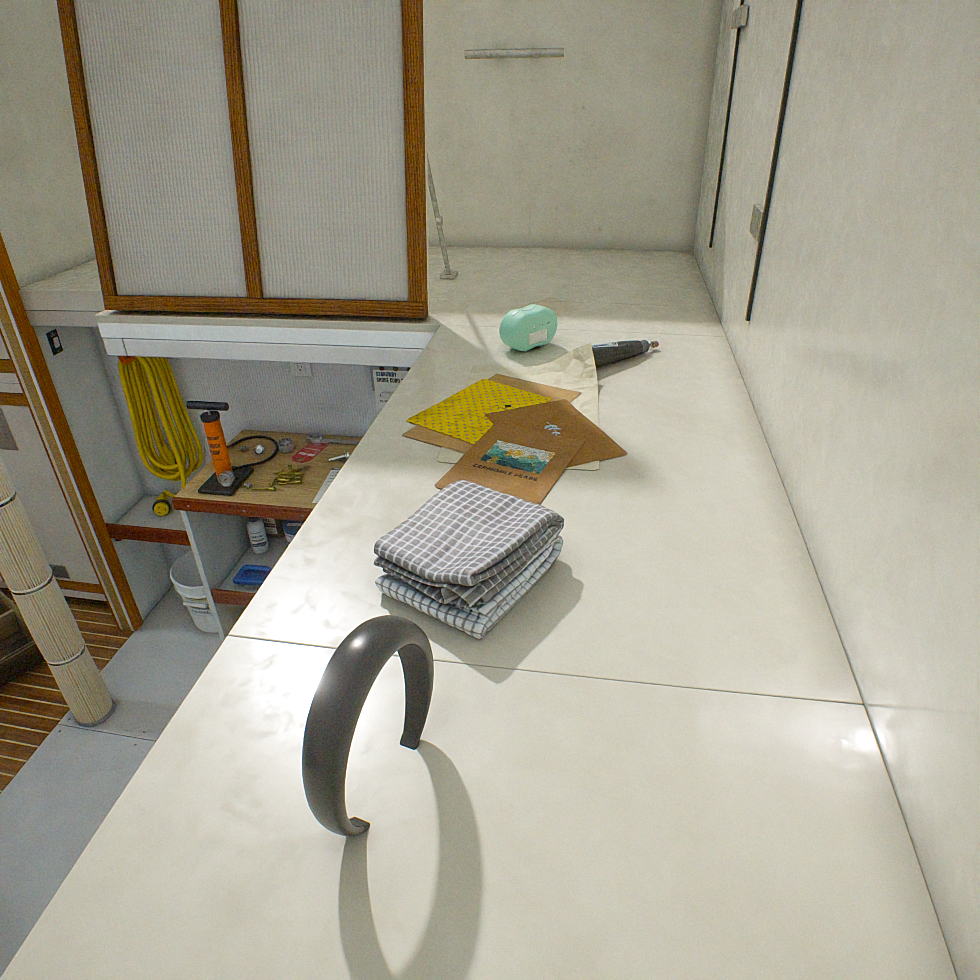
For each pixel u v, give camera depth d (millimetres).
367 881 483
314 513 894
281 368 2201
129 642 2516
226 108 1452
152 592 2669
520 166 2068
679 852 498
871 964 426
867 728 587
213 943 446
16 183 1877
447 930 454
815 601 731
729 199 1507
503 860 496
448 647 684
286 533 2375
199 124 1474
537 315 1351
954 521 481
